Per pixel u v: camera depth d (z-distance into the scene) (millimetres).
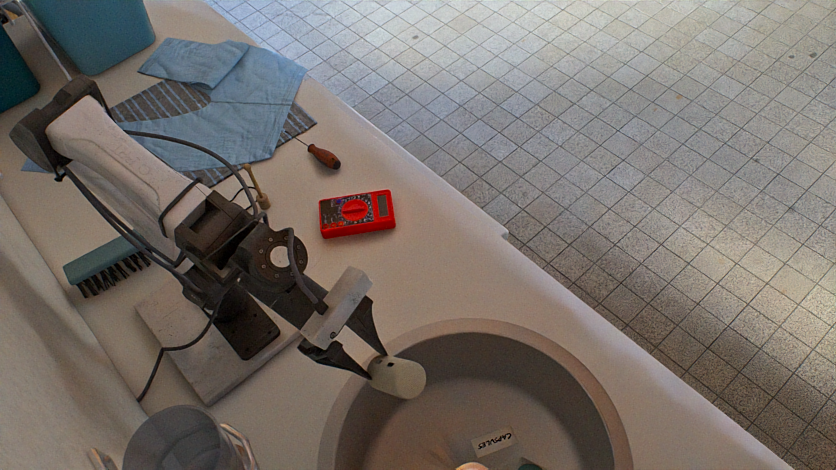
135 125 1265
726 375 1812
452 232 1067
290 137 1215
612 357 920
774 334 1870
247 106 1271
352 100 2575
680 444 844
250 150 1201
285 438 890
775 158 2239
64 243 1118
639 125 2377
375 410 996
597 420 886
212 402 921
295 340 975
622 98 2463
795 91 2413
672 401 877
